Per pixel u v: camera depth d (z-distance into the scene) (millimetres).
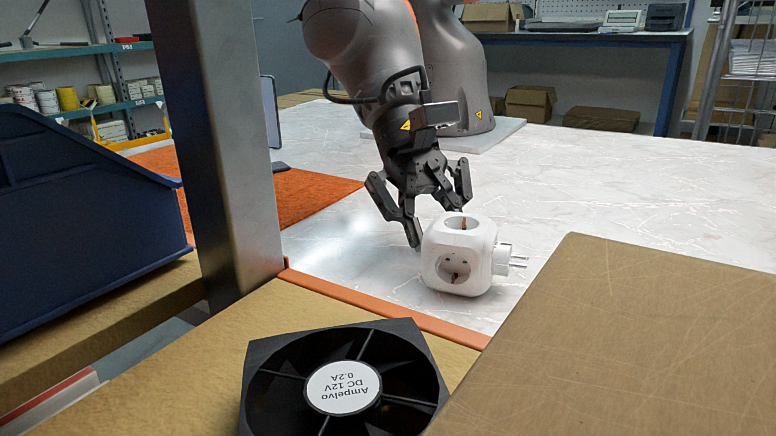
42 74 3317
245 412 183
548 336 124
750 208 730
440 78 1080
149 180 310
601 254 164
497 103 4061
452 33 1066
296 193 827
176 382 233
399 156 584
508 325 129
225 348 255
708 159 953
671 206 744
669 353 118
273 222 312
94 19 3522
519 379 111
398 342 222
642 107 3867
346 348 225
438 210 753
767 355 116
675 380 109
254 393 201
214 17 246
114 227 293
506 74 4362
